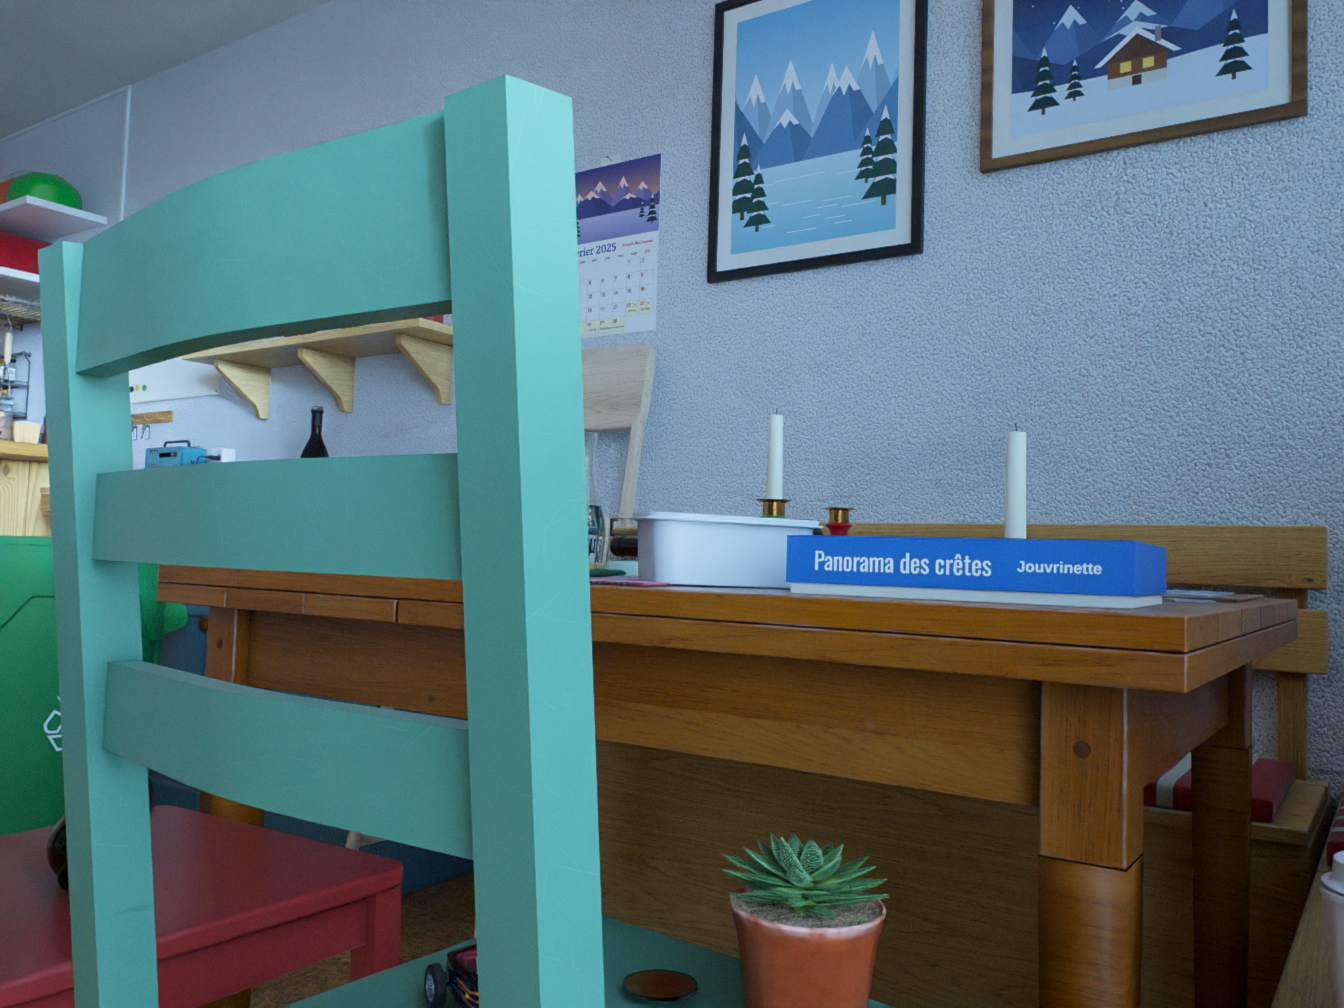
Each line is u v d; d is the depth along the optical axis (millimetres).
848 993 684
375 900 1070
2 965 806
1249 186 1812
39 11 3410
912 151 2146
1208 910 1288
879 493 2157
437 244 416
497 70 2856
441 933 2184
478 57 2900
